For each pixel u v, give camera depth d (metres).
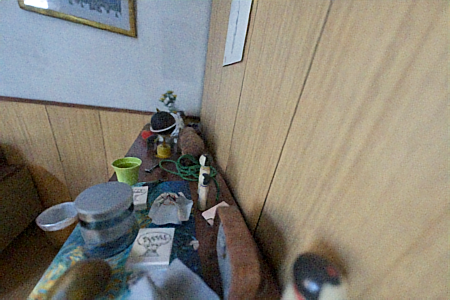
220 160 0.819
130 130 1.305
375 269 0.195
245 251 0.238
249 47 0.541
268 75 0.427
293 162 0.331
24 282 0.966
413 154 0.167
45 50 0.965
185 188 0.598
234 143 0.643
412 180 0.167
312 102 0.290
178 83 1.270
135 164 0.591
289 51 0.351
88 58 1.041
